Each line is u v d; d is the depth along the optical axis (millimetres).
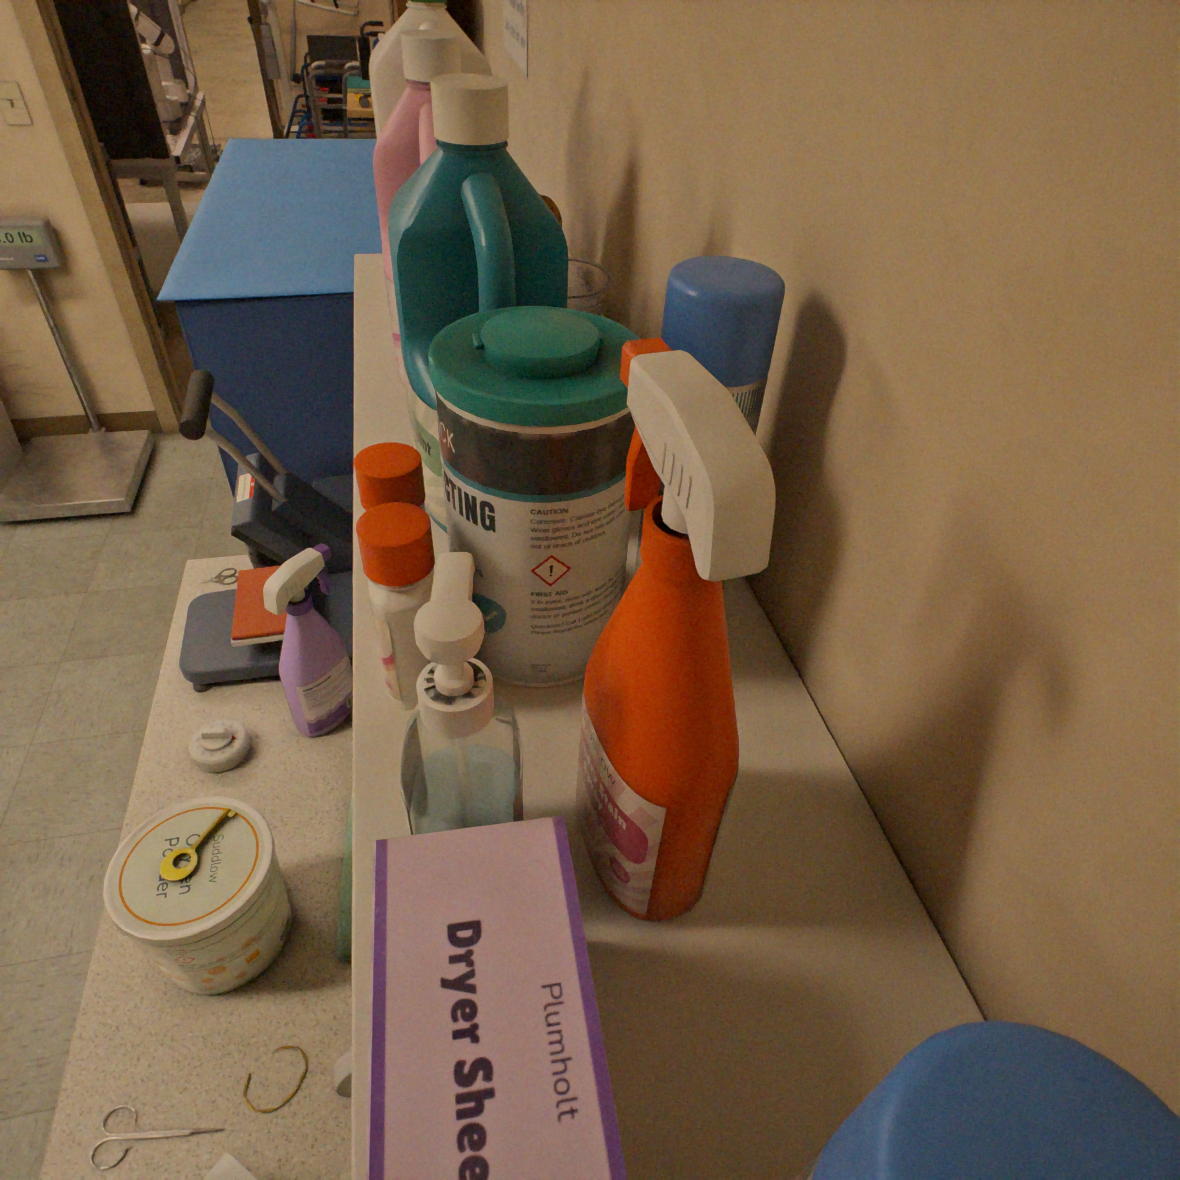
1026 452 316
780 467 534
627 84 774
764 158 509
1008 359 320
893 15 367
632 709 326
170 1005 829
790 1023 372
